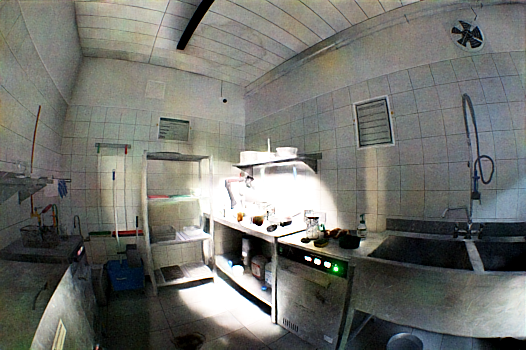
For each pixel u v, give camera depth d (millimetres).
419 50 1010
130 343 880
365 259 820
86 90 1519
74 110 1444
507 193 555
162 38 1600
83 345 361
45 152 984
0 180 316
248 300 1786
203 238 2079
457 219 875
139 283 1630
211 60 2187
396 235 1135
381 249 1039
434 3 746
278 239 1362
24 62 386
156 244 1733
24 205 629
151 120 2098
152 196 1853
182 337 1117
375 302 756
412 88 1128
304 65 2020
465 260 596
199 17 1332
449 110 910
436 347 635
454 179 912
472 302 361
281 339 1181
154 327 1159
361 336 1072
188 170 2415
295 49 1998
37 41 429
